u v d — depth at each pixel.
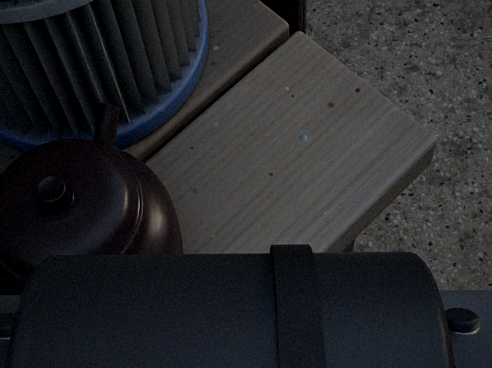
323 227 0.379
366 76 1.369
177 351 0.101
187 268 0.112
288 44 0.424
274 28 0.428
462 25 1.402
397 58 1.381
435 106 1.337
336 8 1.433
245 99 0.411
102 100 0.371
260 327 0.103
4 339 0.137
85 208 0.315
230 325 0.103
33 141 0.391
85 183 0.320
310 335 0.100
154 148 0.409
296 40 0.424
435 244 1.234
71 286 0.108
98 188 0.319
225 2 0.437
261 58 0.430
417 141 0.395
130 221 0.319
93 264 0.114
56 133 0.385
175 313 0.104
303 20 1.240
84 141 0.338
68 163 0.324
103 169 0.323
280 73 0.416
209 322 0.103
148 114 0.393
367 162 0.392
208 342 0.101
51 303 0.106
